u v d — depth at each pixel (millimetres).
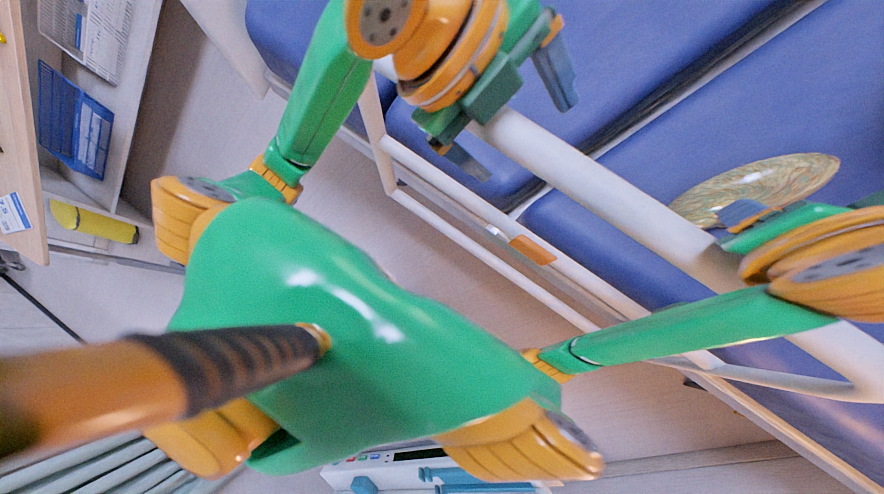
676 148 318
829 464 475
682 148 316
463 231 916
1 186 738
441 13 147
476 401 121
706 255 215
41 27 902
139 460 736
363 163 952
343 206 1047
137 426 55
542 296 535
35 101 1046
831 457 457
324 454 195
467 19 154
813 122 275
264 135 1054
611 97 322
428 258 1001
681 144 315
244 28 493
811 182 261
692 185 325
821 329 207
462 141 396
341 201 1042
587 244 392
